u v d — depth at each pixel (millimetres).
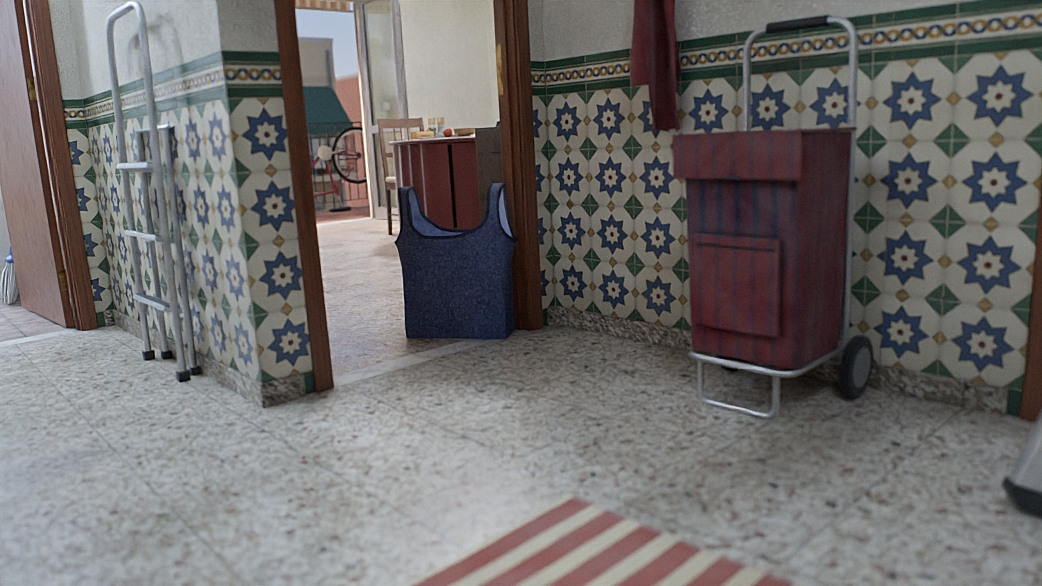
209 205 2184
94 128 3025
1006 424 1730
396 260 4702
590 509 1439
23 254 3571
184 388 2338
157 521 1484
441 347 2663
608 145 2571
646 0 2216
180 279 2408
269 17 2011
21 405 2240
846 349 1905
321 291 2204
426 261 2751
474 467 1672
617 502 1478
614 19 2455
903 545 1262
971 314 1806
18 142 3273
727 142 1767
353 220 7384
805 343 1790
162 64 2285
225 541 1397
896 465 1563
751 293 1803
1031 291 1699
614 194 2590
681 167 1876
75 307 3203
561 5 2614
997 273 1747
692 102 2293
